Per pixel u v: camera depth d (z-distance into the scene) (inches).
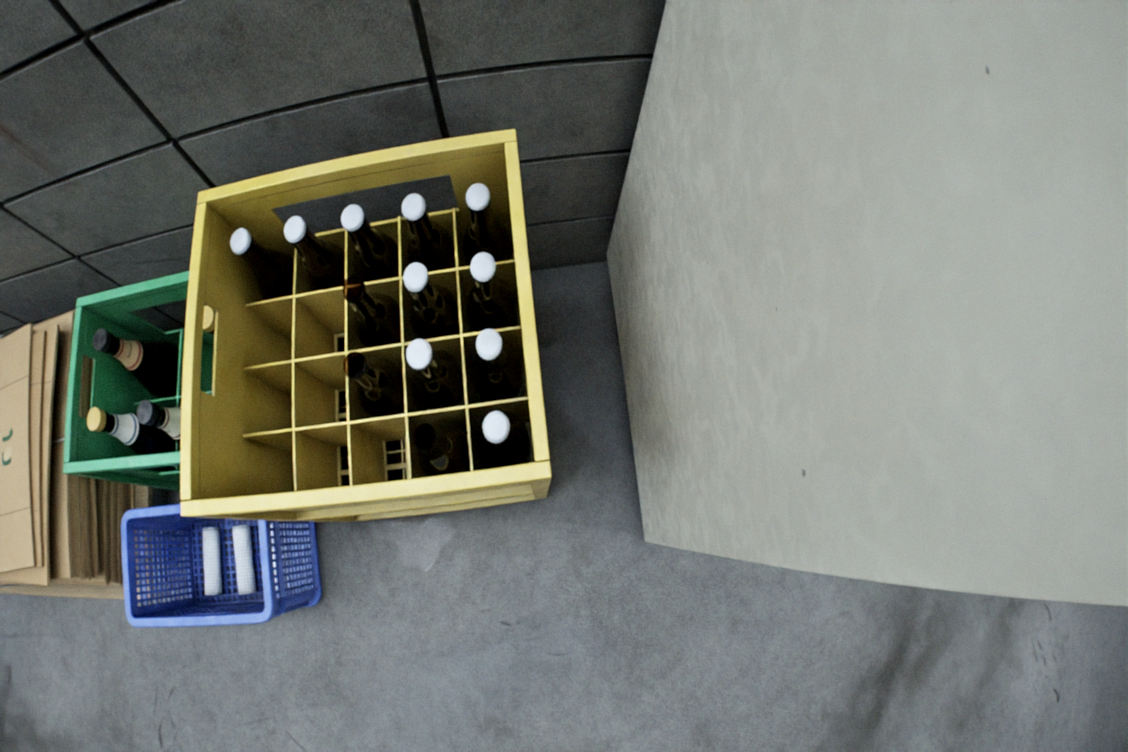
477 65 25.07
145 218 29.73
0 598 38.89
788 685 40.59
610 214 40.99
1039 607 41.73
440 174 26.52
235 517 23.98
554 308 47.75
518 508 43.75
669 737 39.59
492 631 41.39
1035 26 5.33
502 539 43.14
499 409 28.61
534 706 40.05
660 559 43.04
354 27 21.39
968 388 7.78
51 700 37.05
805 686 40.54
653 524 35.89
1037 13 5.24
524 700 40.15
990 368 7.22
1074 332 5.48
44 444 29.87
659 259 28.22
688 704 40.25
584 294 48.12
